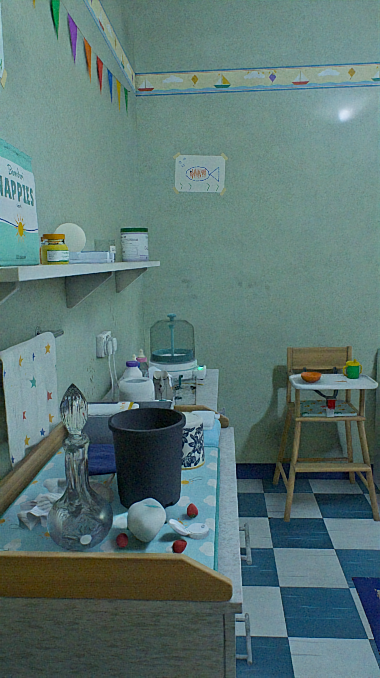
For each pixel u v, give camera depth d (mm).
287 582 2248
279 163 3001
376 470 3171
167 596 820
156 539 944
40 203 1419
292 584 2233
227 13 2892
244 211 3056
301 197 3024
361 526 2699
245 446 3286
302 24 2877
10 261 876
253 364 3198
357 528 2680
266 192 3031
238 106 2966
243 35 2905
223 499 1162
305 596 2153
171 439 1029
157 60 2954
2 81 1179
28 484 1223
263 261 3095
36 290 1381
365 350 3142
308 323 3137
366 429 3219
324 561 2396
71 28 1714
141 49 2950
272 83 2935
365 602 2101
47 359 1243
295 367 3013
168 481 1041
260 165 3010
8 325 1200
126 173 2676
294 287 3108
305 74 2917
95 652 855
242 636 1933
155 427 1154
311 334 3147
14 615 854
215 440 1439
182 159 3030
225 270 3118
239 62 2928
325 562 2388
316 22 2871
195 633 838
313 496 3047
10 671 871
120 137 2531
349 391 3017
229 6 2886
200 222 3082
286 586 2221
